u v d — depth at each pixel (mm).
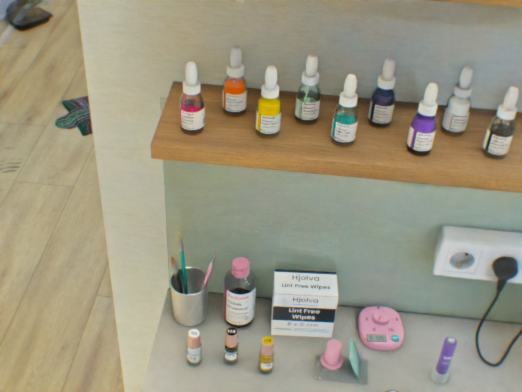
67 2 4335
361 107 1081
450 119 1017
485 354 1320
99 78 1126
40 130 3325
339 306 1392
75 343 2412
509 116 956
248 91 1100
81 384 2291
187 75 957
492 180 972
